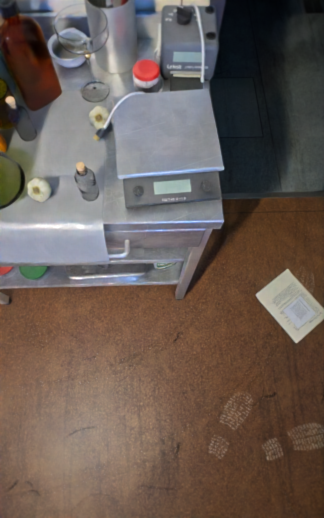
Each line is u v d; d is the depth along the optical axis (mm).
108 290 1523
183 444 1312
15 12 565
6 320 1474
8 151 706
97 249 694
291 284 1536
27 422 1336
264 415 1350
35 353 1427
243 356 1428
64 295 1514
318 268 1566
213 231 1628
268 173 1743
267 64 2007
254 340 1451
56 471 1279
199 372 1404
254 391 1380
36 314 1484
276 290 1527
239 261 1575
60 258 720
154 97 702
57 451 1302
